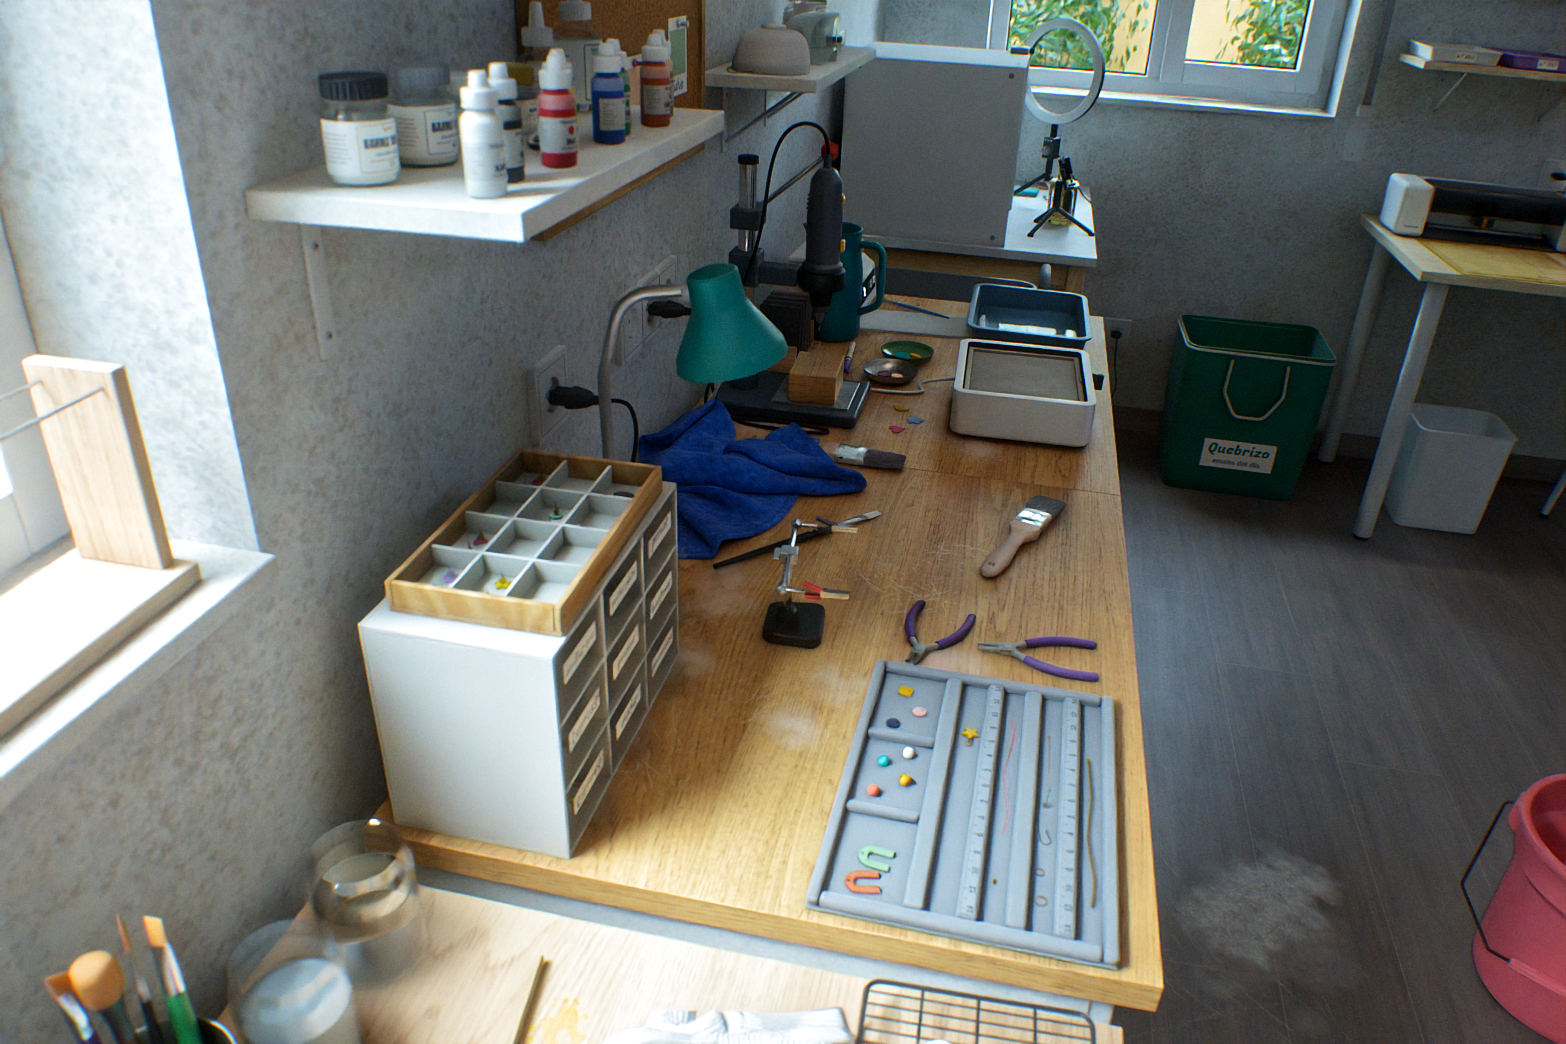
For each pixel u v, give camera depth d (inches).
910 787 37.10
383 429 34.86
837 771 37.91
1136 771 38.45
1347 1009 65.15
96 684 24.12
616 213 52.13
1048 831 35.49
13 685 23.00
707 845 34.61
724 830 35.22
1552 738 88.91
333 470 32.47
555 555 34.65
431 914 31.69
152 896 27.01
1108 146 127.84
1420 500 119.66
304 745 32.82
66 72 24.24
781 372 68.91
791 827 35.45
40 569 28.19
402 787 33.93
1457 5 113.65
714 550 50.02
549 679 30.59
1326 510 124.33
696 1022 27.05
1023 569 50.46
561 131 29.73
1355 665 97.34
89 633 24.80
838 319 75.94
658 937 31.35
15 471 27.78
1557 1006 62.04
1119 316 136.61
